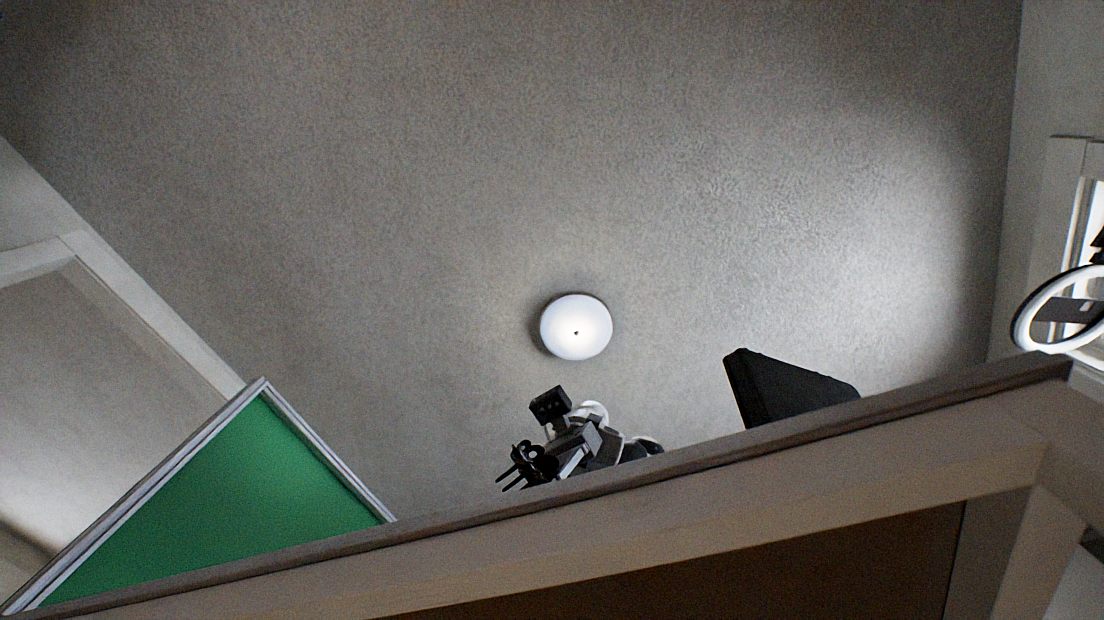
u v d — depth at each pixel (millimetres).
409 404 2157
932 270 1669
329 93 1423
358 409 2190
